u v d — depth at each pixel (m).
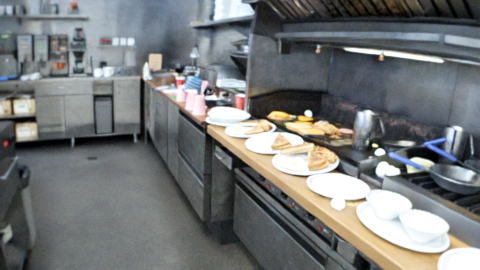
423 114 1.629
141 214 2.572
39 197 2.567
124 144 4.235
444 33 1.035
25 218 1.760
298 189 1.097
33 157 3.426
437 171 1.132
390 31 1.239
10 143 1.525
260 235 1.852
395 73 1.752
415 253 0.792
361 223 0.917
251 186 1.899
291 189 1.112
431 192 1.024
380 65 1.837
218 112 1.951
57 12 3.580
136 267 1.948
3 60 3.280
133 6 4.203
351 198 1.028
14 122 3.612
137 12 4.265
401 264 0.741
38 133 3.575
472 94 1.379
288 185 1.129
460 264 0.738
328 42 1.667
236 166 1.773
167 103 2.874
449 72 1.466
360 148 1.513
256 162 1.322
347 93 2.105
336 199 0.983
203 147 2.010
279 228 1.653
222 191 2.168
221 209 2.212
